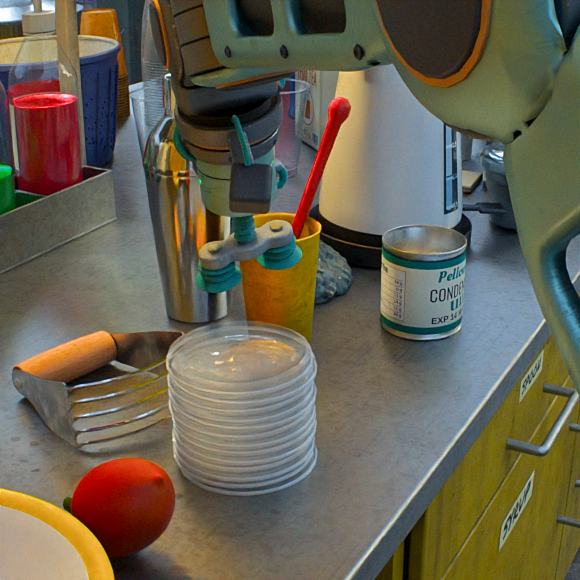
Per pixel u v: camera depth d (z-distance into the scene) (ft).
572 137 0.818
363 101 3.194
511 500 3.170
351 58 1.168
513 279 3.269
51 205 3.393
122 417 2.397
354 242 3.343
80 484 1.836
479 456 2.685
